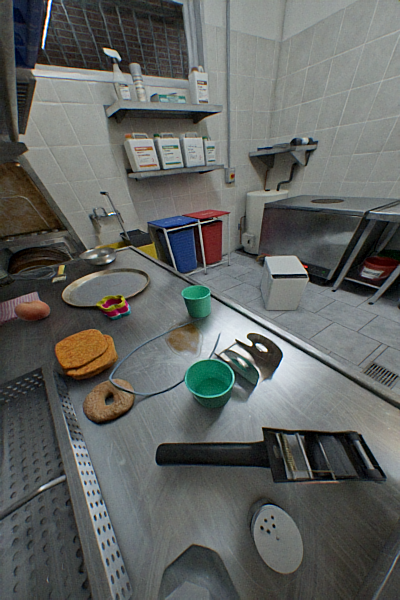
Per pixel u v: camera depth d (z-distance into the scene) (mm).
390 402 329
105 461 294
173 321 551
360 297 1801
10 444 323
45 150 1324
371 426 304
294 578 199
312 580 198
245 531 227
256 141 2089
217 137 1856
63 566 217
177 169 1593
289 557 175
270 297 1611
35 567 216
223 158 2010
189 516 241
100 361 409
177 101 1381
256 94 1808
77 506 211
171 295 665
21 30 205
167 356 449
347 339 1409
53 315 622
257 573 204
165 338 498
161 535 230
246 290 2053
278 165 2244
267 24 1545
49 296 727
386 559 218
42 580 209
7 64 212
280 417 325
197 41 1430
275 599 191
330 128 1735
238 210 2533
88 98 1285
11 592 204
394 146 1516
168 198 1960
